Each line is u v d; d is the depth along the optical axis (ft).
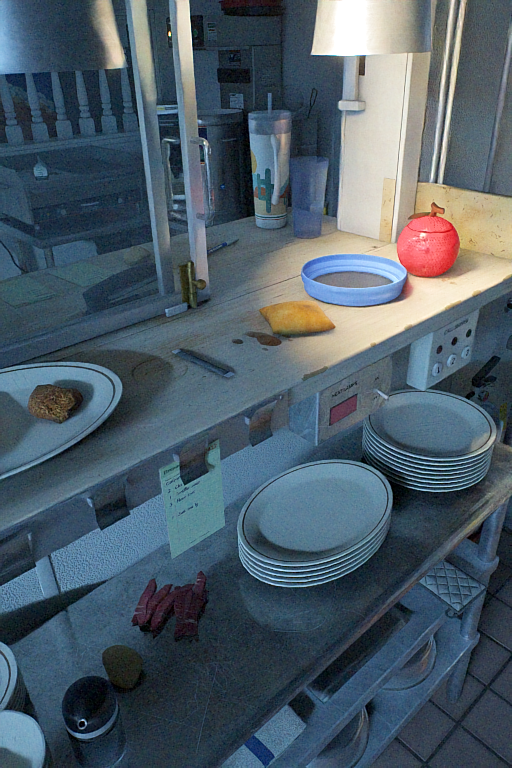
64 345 2.777
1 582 1.791
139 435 2.167
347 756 4.169
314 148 9.348
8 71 1.532
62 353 2.766
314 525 3.391
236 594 3.224
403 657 3.962
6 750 2.337
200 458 2.205
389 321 2.988
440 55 3.750
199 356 2.704
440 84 3.799
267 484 3.631
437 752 5.252
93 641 2.991
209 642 2.970
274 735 3.428
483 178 4.646
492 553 4.581
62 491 1.904
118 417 2.276
